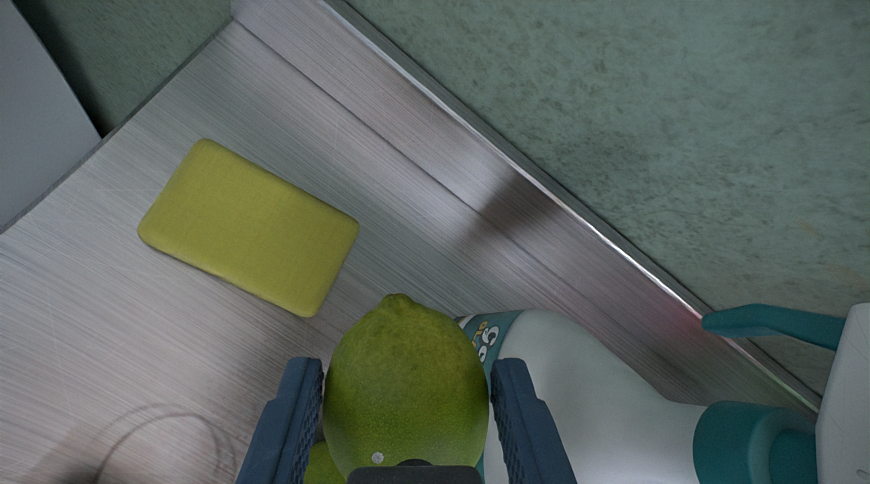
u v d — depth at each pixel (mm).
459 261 373
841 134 209
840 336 141
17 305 271
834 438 132
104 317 283
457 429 156
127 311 287
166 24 434
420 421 151
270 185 310
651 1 203
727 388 410
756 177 245
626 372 211
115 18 478
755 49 197
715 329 176
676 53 215
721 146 241
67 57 645
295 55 341
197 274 305
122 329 285
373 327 166
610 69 238
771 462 143
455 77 297
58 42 616
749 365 363
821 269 273
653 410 184
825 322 145
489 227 389
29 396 266
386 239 355
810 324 148
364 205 353
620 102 250
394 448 151
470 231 382
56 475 264
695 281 339
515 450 139
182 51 461
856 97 195
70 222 286
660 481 181
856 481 127
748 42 197
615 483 193
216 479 287
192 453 286
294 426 140
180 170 294
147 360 286
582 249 351
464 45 273
